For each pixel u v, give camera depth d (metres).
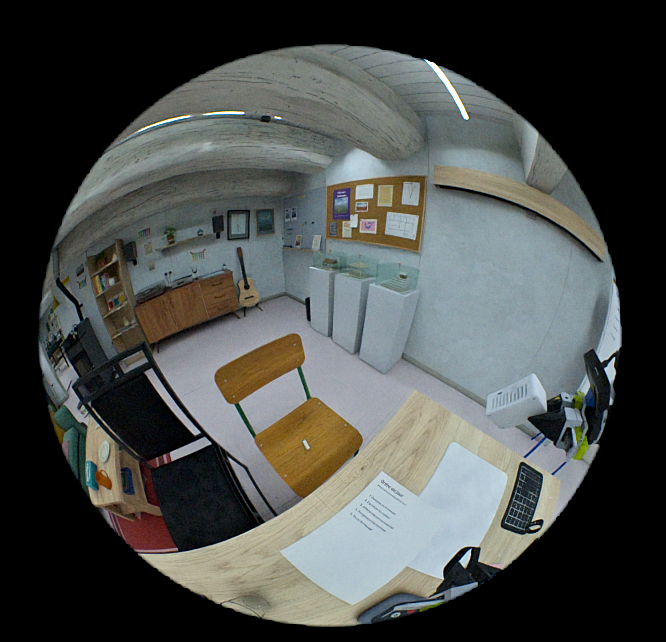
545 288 0.526
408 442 0.376
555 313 0.494
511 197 0.437
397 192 1.088
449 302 1.198
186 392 1.247
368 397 1.363
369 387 1.453
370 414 1.227
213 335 2.047
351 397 1.365
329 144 1.150
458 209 0.828
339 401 1.331
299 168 1.355
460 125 0.341
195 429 0.974
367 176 1.196
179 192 1.047
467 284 1.029
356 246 1.672
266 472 0.826
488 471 0.243
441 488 0.251
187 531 0.184
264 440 0.628
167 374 1.382
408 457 0.341
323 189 1.603
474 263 0.925
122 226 0.760
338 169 1.349
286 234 2.473
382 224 1.340
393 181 1.054
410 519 0.202
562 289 0.396
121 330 1.183
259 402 1.280
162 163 0.420
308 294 2.653
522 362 0.803
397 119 0.446
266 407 1.247
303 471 0.532
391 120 0.460
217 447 0.574
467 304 1.083
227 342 1.931
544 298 0.553
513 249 0.644
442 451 0.337
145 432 0.331
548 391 0.592
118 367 0.248
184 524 0.205
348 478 0.308
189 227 1.566
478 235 0.811
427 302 1.352
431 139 0.607
